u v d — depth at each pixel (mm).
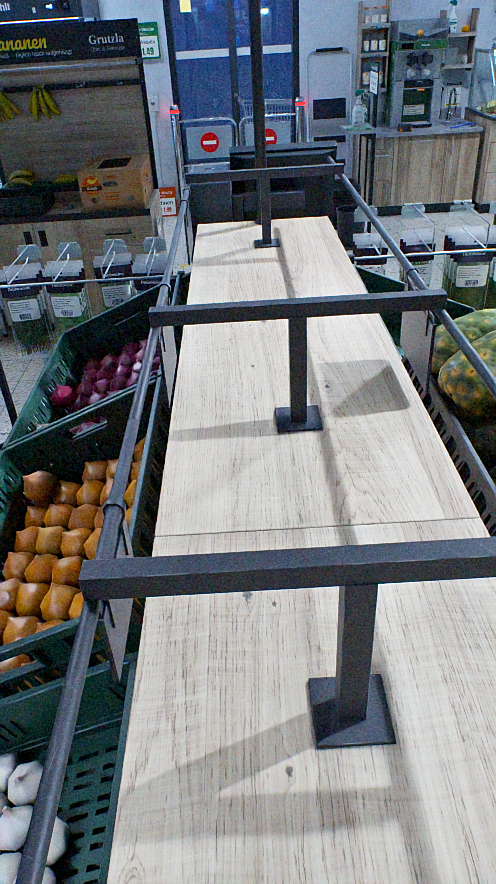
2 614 1058
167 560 413
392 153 6115
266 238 1521
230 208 1759
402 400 895
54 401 1597
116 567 410
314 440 824
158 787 462
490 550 404
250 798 452
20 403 3645
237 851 423
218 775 467
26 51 3981
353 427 845
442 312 769
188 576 403
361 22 5901
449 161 6168
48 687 792
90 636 393
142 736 496
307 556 409
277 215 1918
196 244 1568
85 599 413
